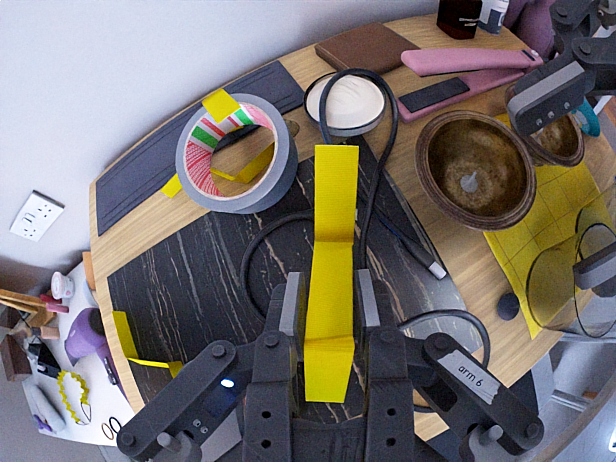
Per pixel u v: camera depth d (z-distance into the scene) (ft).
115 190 0.987
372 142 0.837
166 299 0.795
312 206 0.798
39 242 1.200
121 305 0.821
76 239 1.450
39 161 0.808
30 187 0.863
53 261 1.450
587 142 0.672
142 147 1.026
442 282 0.668
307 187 0.819
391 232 0.735
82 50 0.573
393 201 0.759
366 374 0.298
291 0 0.856
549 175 0.680
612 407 0.433
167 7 0.649
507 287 0.628
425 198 0.754
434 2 1.030
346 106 0.747
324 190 0.465
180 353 0.733
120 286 0.845
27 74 0.444
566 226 0.621
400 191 0.764
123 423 1.132
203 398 0.225
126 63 0.763
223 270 0.789
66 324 1.435
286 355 0.267
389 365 0.241
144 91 0.936
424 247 0.705
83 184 1.138
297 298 0.353
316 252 0.484
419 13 1.100
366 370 0.298
